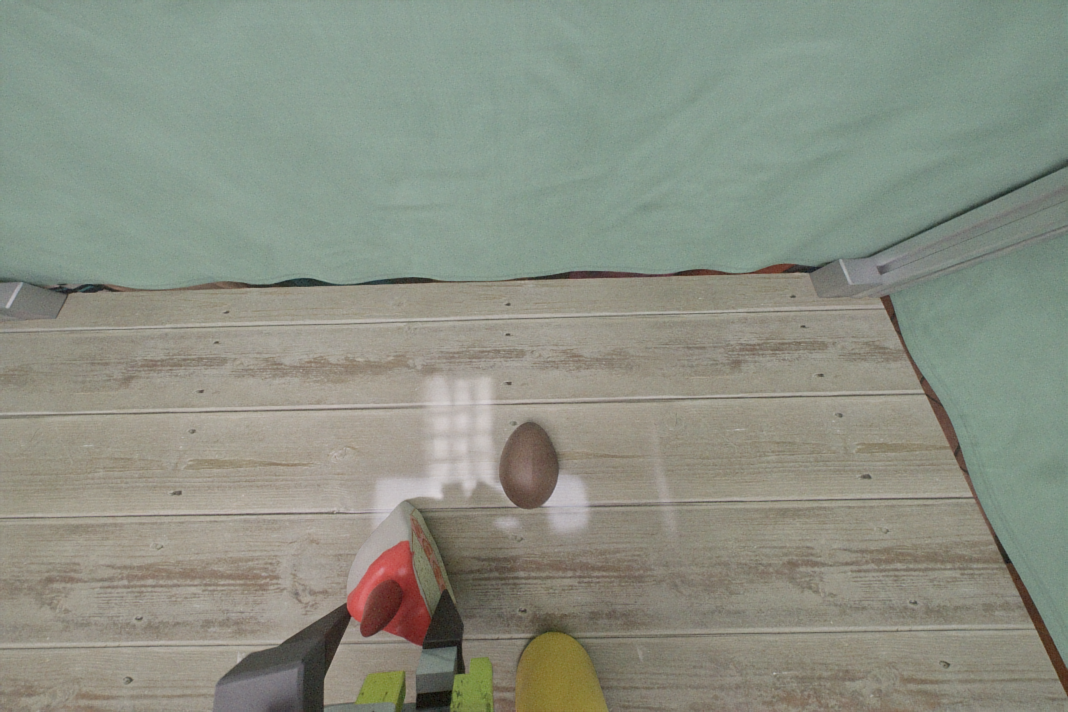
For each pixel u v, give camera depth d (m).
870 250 0.320
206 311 0.348
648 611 0.251
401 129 0.174
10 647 0.250
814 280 0.345
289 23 0.129
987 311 0.267
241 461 0.294
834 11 0.131
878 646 0.241
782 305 0.339
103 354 0.333
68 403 0.315
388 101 0.159
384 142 0.182
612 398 0.309
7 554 0.271
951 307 0.290
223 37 0.133
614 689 0.235
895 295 0.336
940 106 0.172
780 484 0.280
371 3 0.122
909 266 0.288
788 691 0.233
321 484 0.286
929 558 0.260
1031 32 0.140
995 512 0.265
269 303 0.350
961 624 0.245
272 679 0.108
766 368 0.316
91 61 0.137
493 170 0.199
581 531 0.270
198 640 0.249
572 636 0.246
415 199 0.228
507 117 0.165
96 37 0.128
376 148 0.187
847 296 0.339
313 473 0.290
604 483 0.283
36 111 0.163
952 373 0.291
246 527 0.276
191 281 0.351
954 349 0.287
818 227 0.272
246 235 0.277
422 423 0.303
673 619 0.249
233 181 0.204
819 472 0.283
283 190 0.215
